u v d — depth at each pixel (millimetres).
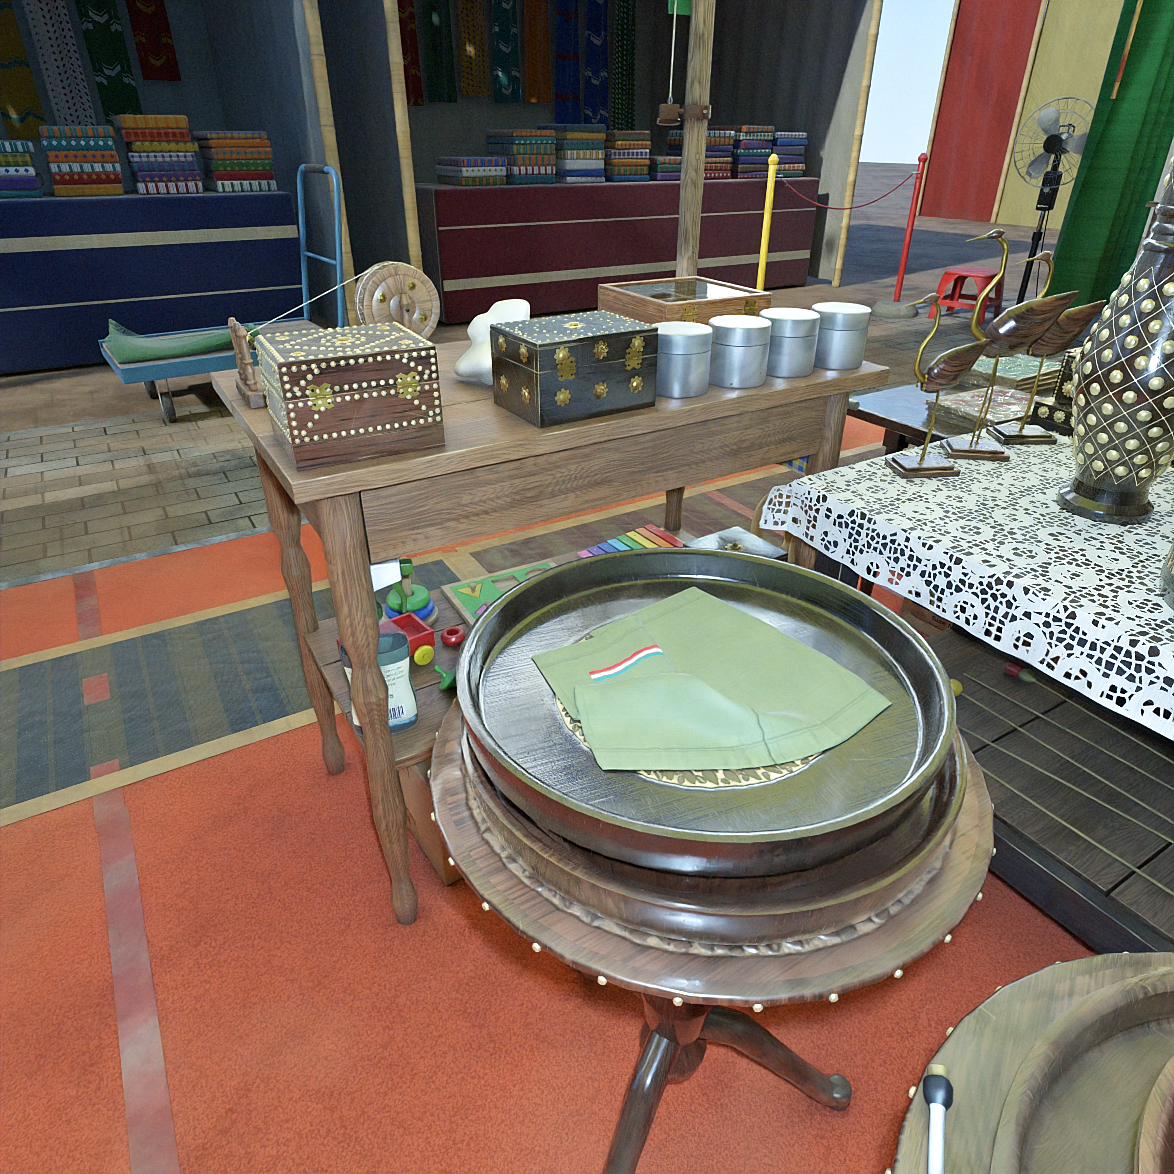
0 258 3674
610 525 2443
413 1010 1089
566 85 7005
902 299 5869
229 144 4054
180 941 1180
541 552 2283
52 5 5106
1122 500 1009
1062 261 4276
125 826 1374
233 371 1150
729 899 547
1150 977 466
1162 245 885
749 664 696
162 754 1533
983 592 956
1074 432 1031
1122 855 1026
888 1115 975
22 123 5253
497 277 4967
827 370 1171
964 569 929
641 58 7365
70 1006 1091
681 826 536
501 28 6552
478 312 4999
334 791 1450
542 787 523
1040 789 1130
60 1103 982
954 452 1214
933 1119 426
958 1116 437
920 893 566
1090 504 1024
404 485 898
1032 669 1391
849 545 1121
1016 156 10704
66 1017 1078
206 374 3950
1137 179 4108
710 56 2465
